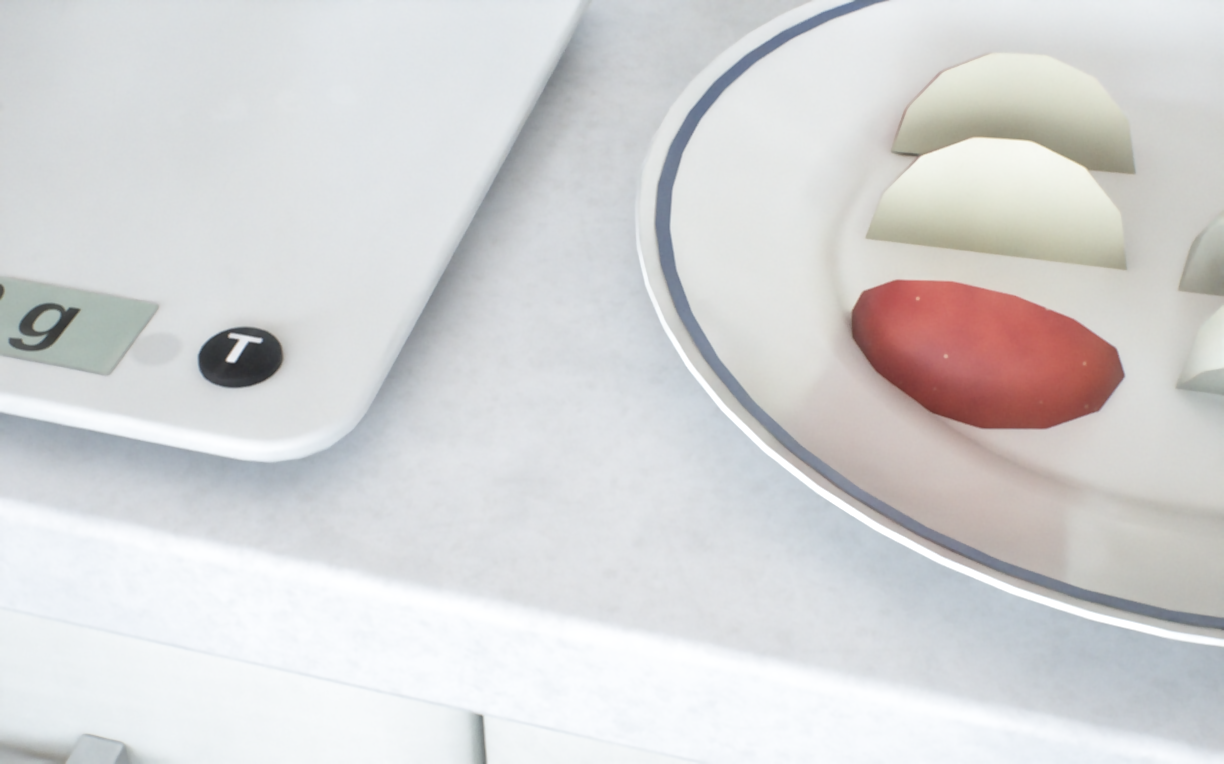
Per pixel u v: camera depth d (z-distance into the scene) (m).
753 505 0.366
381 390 0.391
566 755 0.395
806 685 0.334
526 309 0.413
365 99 0.448
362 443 0.378
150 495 0.366
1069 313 0.402
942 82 0.443
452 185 0.420
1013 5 0.486
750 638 0.339
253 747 0.427
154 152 0.429
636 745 0.360
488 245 0.432
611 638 0.340
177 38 0.469
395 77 0.456
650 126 0.472
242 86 0.452
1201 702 0.329
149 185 0.418
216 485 0.368
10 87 0.450
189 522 0.360
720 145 0.431
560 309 0.413
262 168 0.424
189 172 0.423
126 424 0.358
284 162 0.426
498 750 0.405
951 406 0.372
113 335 0.376
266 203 0.413
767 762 0.352
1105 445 0.369
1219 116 0.465
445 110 0.445
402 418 0.384
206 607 0.367
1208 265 0.407
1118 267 0.415
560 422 0.384
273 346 0.371
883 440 0.357
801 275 0.403
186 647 0.379
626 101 0.482
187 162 0.426
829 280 0.406
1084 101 0.441
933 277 0.412
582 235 0.435
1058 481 0.358
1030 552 0.330
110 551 0.362
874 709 0.333
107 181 0.419
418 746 0.409
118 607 0.375
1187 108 0.468
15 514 0.363
